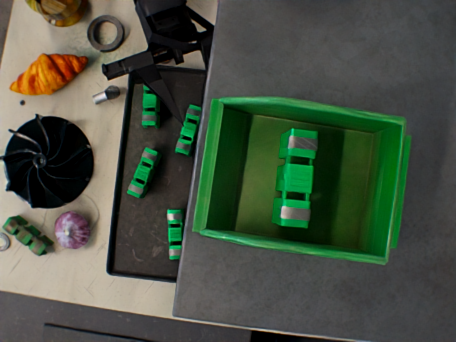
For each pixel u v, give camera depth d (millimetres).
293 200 412
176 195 860
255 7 463
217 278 454
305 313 456
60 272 854
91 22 854
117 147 863
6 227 811
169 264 856
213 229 436
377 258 383
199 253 455
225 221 447
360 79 464
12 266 851
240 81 460
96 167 861
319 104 385
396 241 386
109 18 855
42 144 837
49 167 838
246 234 434
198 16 634
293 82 462
